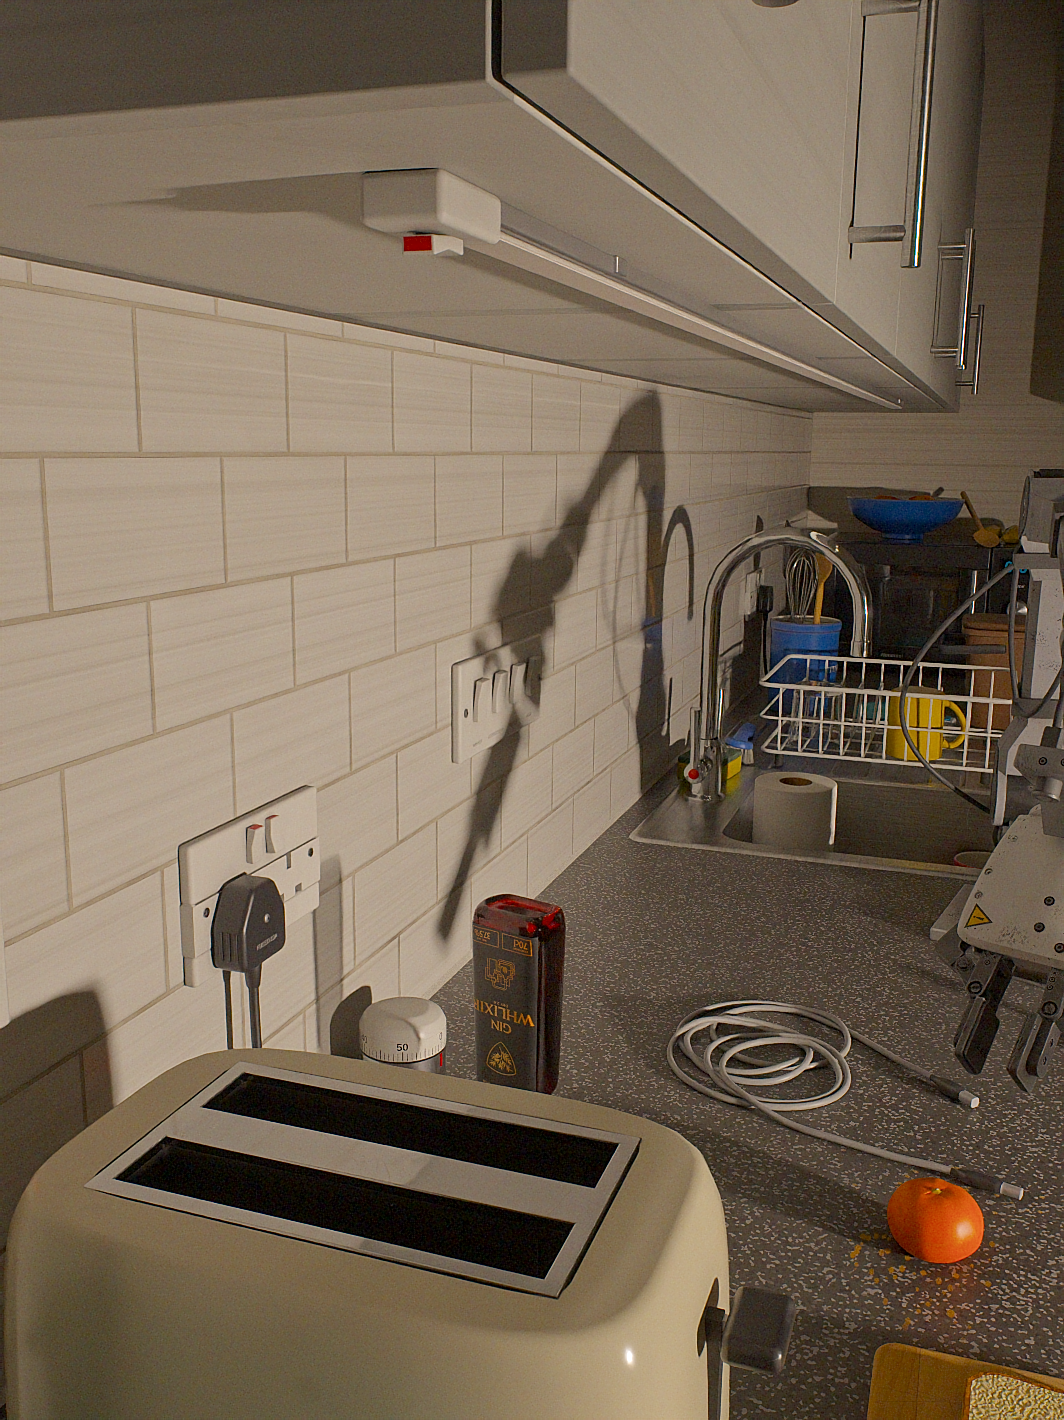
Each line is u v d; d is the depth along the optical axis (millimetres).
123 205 463
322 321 834
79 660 636
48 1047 637
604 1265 428
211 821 758
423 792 1046
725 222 487
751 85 482
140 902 699
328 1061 567
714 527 2043
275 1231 443
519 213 458
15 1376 467
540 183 415
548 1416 391
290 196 442
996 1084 948
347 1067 561
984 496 2900
